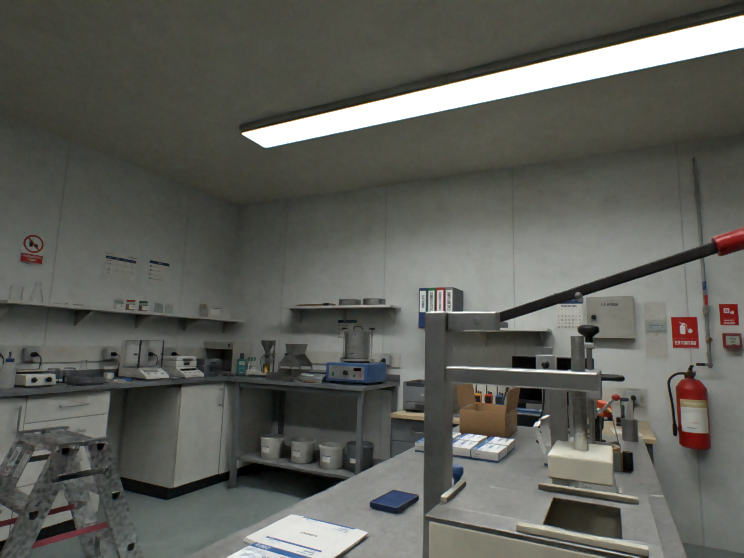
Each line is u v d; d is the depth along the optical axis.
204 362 3.969
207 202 4.763
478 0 2.014
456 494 0.698
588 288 0.682
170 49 2.413
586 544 0.528
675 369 3.143
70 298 3.511
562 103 2.834
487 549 0.569
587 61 2.321
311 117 2.973
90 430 2.951
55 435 2.136
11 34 2.328
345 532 0.868
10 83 2.781
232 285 5.034
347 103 2.839
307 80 2.662
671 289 3.218
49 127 3.351
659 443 3.125
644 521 0.608
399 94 2.692
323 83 2.688
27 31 2.302
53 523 2.736
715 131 3.135
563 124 3.096
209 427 3.821
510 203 3.806
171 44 2.372
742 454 2.923
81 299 3.585
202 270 4.669
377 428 4.053
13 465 2.077
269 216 4.947
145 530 2.950
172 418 3.579
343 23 2.182
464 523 0.585
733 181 3.145
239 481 4.040
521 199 3.771
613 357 3.318
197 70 2.594
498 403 3.349
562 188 3.639
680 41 2.153
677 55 2.255
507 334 3.671
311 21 2.174
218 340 4.823
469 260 3.894
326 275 4.516
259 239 4.964
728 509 2.916
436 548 0.596
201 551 0.786
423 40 2.287
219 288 4.864
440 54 2.393
